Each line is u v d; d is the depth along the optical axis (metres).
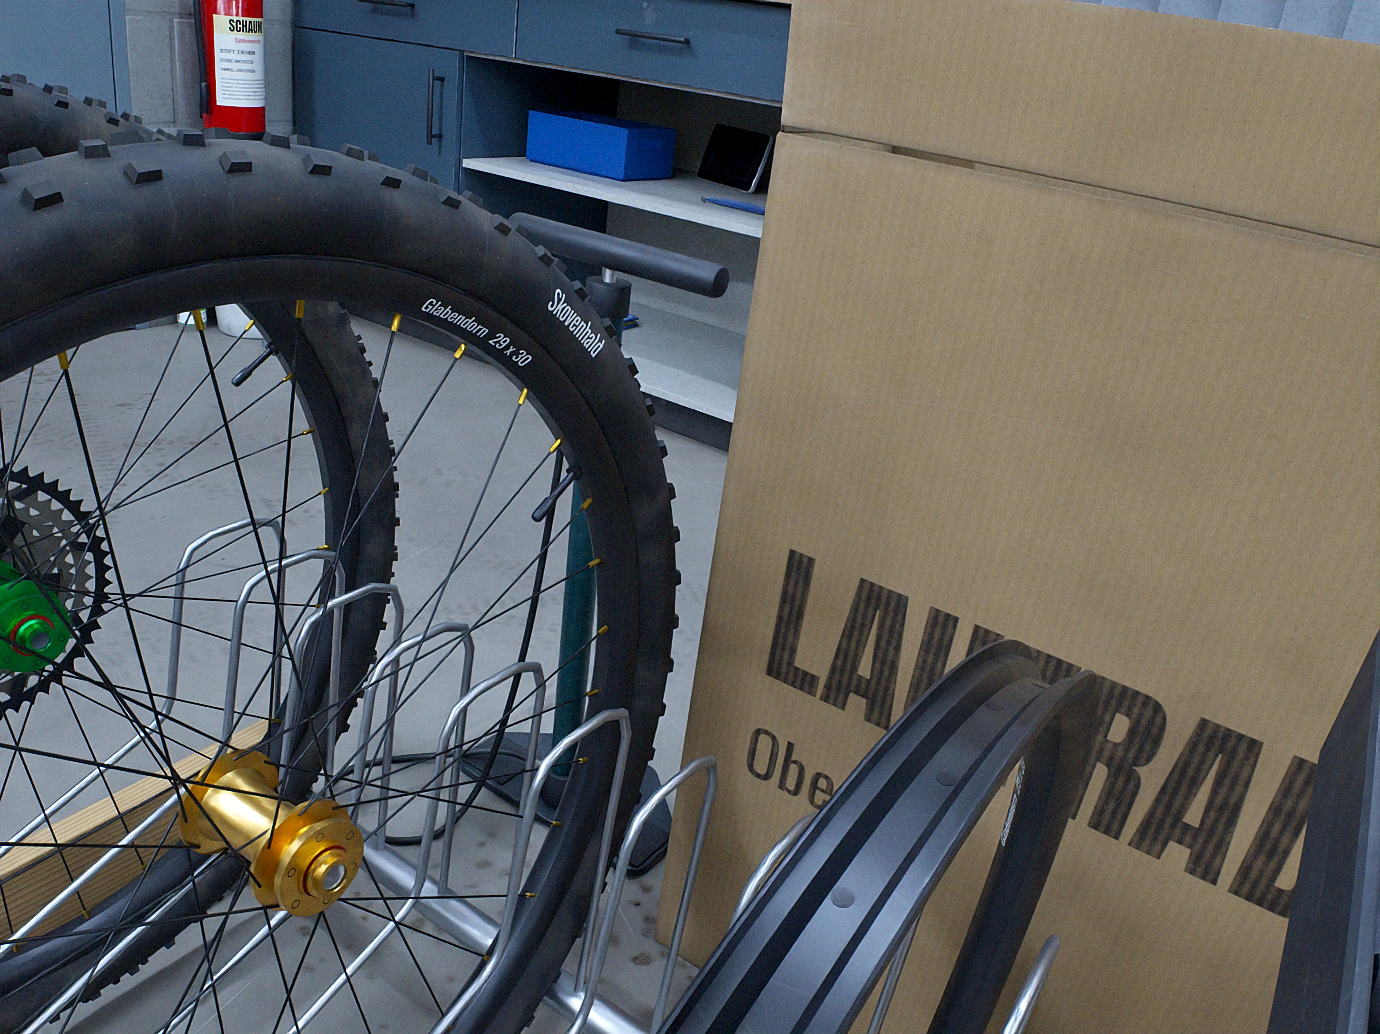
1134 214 0.596
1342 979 0.107
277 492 1.843
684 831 0.971
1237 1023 0.708
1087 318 0.629
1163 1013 0.740
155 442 1.967
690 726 0.925
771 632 0.841
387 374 2.479
